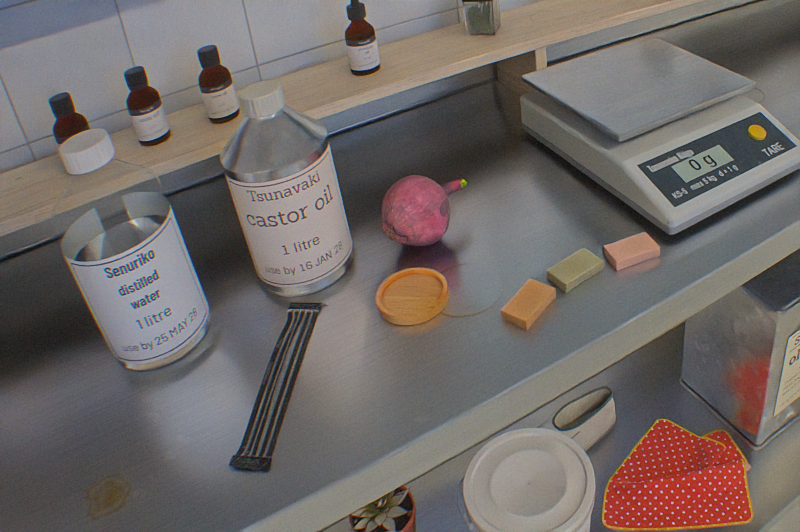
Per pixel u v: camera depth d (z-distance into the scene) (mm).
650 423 1404
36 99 684
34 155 703
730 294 1251
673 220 709
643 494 1252
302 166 602
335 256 665
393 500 1129
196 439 509
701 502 1245
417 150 889
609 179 777
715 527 1202
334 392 556
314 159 613
